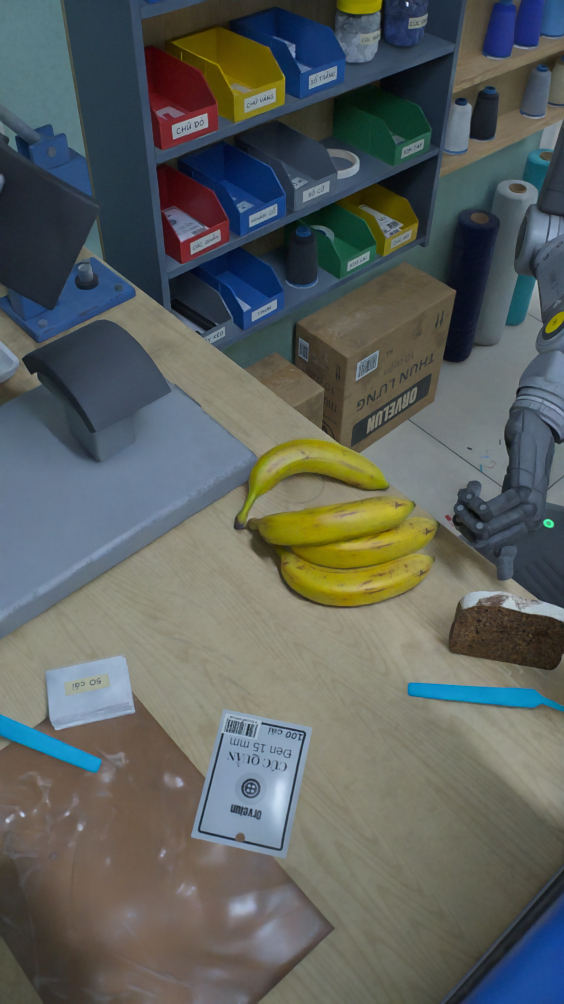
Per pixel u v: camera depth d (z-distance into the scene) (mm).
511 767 713
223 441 905
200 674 771
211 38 1246
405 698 756
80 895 641
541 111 1874
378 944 620
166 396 952
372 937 624
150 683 764
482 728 737
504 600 718
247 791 683
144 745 724
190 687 762
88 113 1163
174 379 1038
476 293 2078
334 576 801
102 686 733
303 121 1486
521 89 1884
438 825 680
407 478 1980
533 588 1472
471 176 1974
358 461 896
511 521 755
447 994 598
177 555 860
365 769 712
